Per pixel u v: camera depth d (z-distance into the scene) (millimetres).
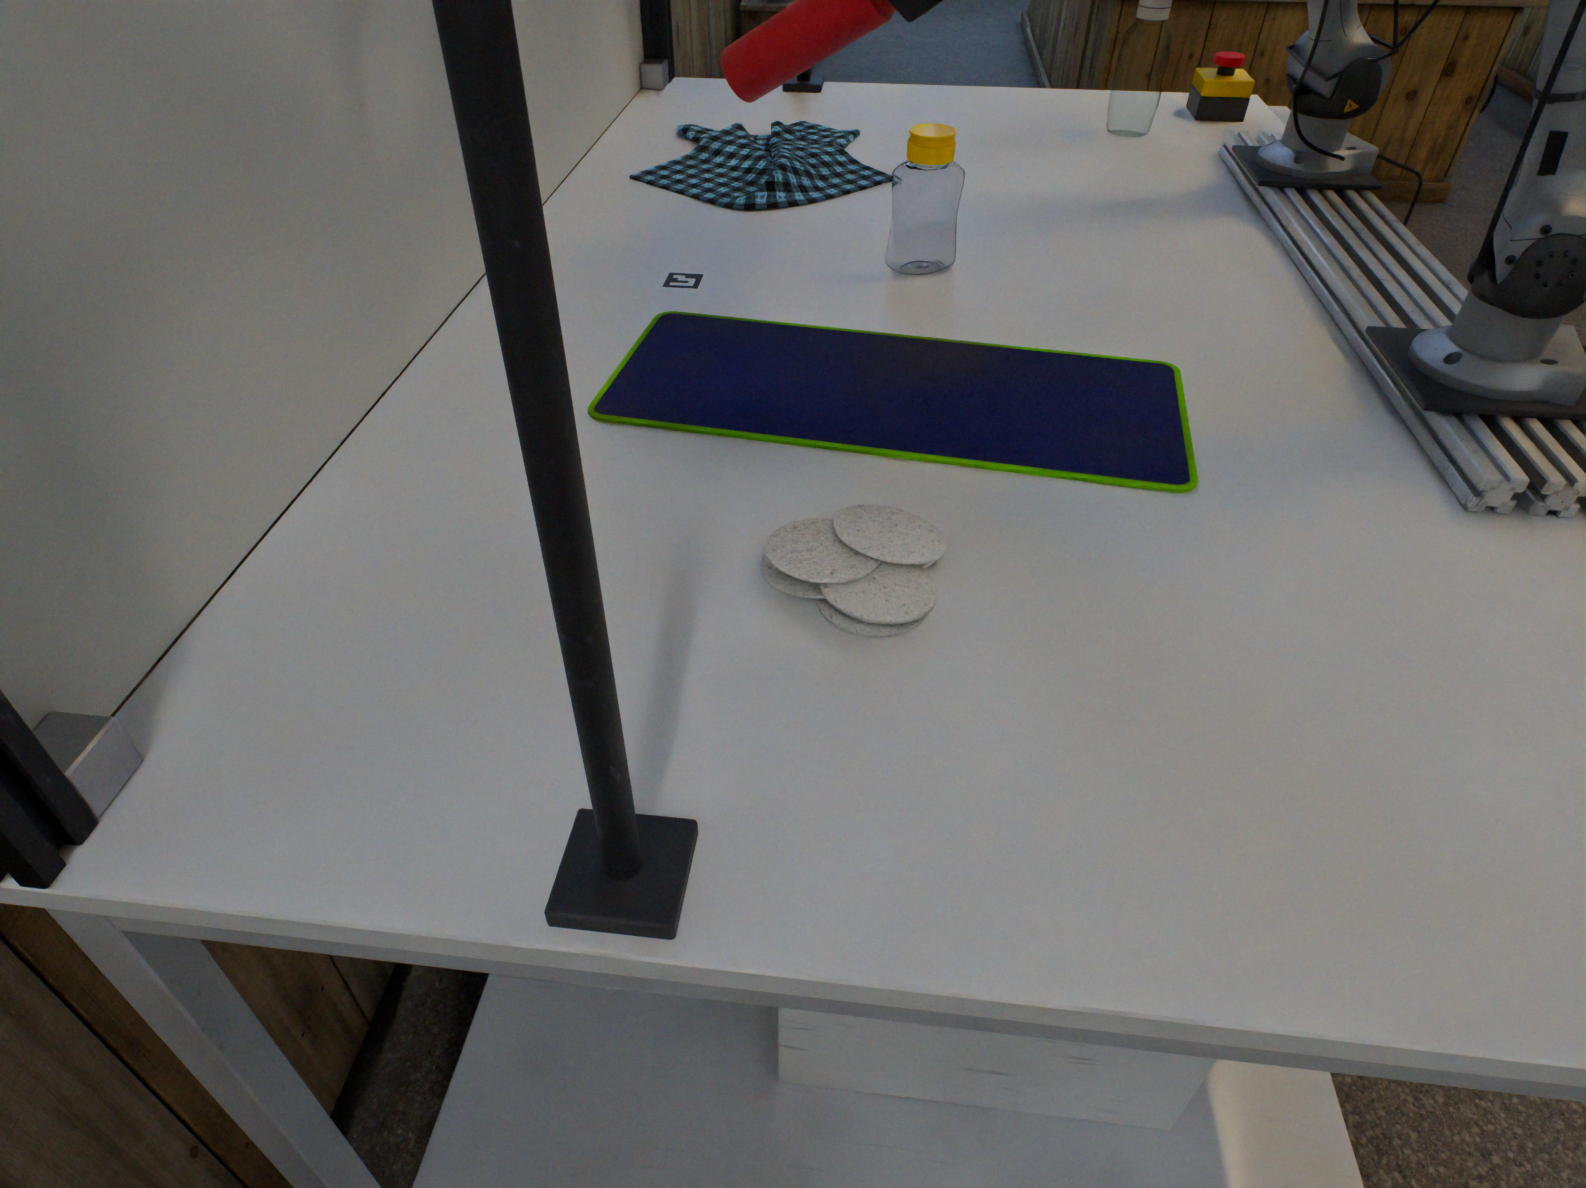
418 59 839
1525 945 446
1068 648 592
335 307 743
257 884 470
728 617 613
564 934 450
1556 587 634
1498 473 688
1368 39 1046
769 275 1007
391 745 535
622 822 431
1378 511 697
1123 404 804
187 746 535
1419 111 3313
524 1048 999
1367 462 744
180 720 549
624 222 1119
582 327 918
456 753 531
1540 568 649
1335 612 616
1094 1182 905
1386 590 632
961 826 495
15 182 465
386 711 554
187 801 507
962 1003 432
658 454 754
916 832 492
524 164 252
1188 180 1223
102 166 515
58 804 469
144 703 559
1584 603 622
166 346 571
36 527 492
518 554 661
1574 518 690
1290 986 431
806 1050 921
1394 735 540
